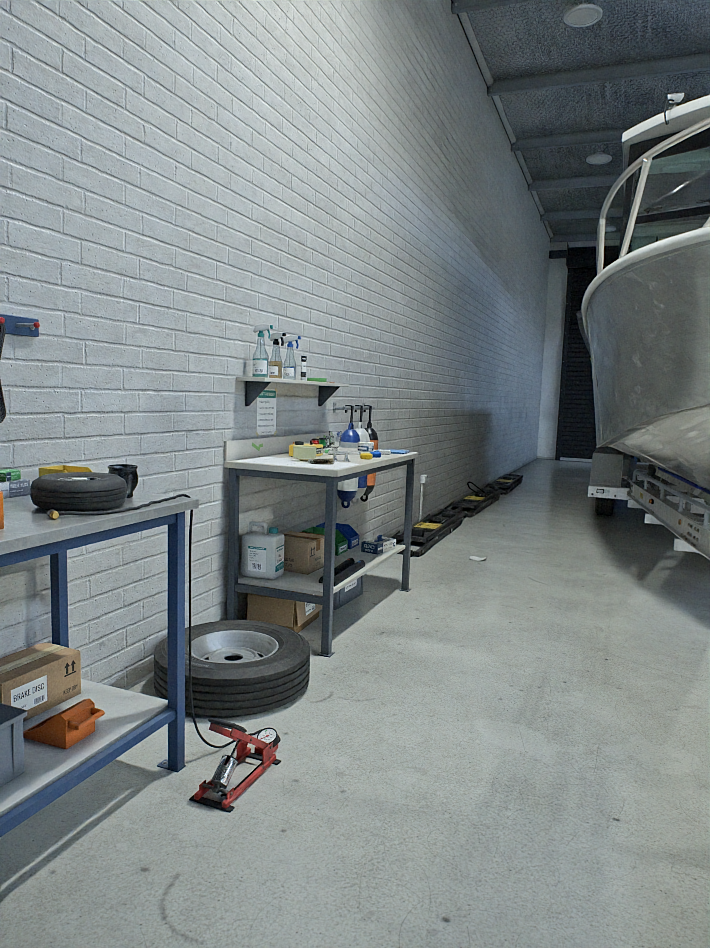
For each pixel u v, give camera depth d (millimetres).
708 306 3311
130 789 2078
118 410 2614
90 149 2375
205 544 3237
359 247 4720
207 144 3006
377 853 1827
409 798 2088
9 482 2014
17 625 2241
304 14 3732
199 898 1637
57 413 2334
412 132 5584
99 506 1844
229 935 1527
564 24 6661
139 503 2006
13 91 2065
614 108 8351
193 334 3023
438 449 7118
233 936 1524
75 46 2273
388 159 5115
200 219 3003
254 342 3514
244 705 2545
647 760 2357
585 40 6944
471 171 7554
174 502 2047
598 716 2683
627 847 1883
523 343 12021
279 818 1965
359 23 4429
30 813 1633
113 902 1611
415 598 4197
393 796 2095
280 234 3678
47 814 1936
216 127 3059
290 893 1666
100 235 2454
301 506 4178
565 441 14731
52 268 2264
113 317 2550
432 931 1560
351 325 4694
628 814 2038
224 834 1883
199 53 2900
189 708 2553
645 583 4738
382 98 4908
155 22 2628
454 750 2386
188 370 3009
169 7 2696
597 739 2497
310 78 3857
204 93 2956
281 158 3624
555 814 2029
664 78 7599
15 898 1608
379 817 1987
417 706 2721
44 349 2260
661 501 5024
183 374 2978
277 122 3555
